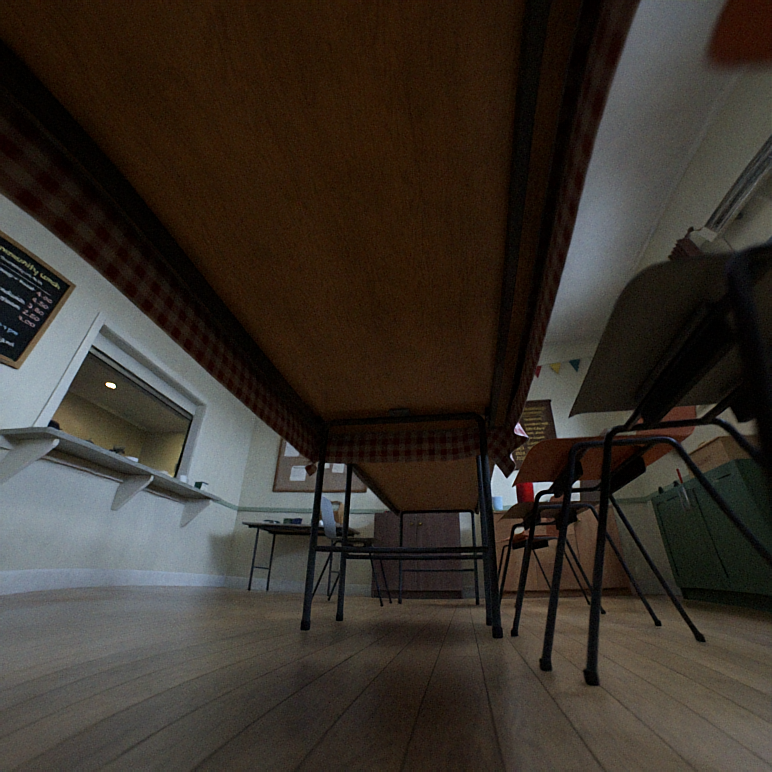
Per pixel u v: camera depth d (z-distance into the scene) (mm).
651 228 3412
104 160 524
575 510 1426
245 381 1032
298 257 719
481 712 399
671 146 2753
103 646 698
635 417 636
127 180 566
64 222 528
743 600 2124
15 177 476
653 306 428
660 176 2967
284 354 1021
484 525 1409
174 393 3870
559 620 1333
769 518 1881
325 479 4680
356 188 588
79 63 440
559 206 555
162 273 738
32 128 515
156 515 3311
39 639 798
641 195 3129
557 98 459
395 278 768
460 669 596
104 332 2982
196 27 405
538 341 778
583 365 4921
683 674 589
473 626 1208
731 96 2436
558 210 563
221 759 297
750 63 229
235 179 570
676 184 2993
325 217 638
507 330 849
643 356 520
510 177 555
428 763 292
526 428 4592
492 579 1014
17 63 437
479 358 1022
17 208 2352
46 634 847
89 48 427
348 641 864
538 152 524
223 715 377
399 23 398
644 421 595
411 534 3752
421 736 337
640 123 2618
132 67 439
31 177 492
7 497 2195
